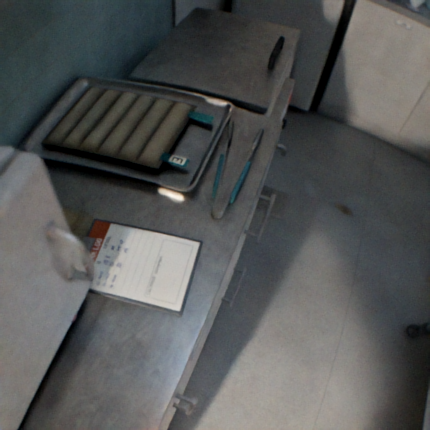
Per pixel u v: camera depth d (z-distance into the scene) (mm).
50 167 715
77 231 660
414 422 1343
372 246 1571
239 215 640
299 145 1773
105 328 605
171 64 818
